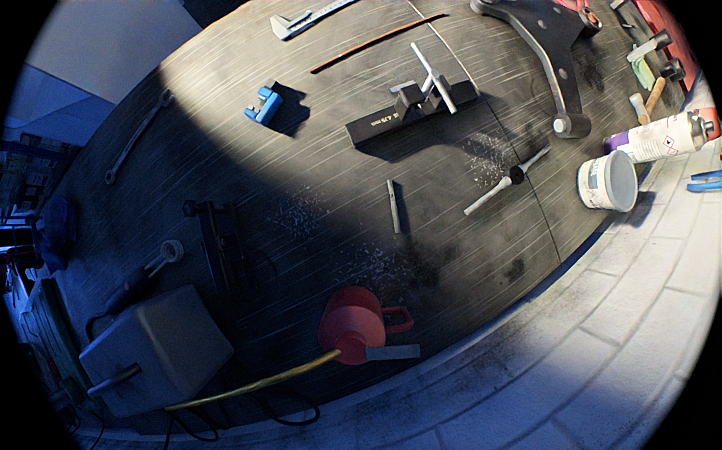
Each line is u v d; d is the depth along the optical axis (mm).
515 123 318
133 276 278
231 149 317
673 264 146
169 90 317
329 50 320
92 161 317
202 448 283
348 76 319
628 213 304
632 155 251
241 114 318
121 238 314
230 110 318
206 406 307
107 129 318
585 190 297
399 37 321
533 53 321
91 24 235
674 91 325
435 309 312
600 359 151
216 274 255
